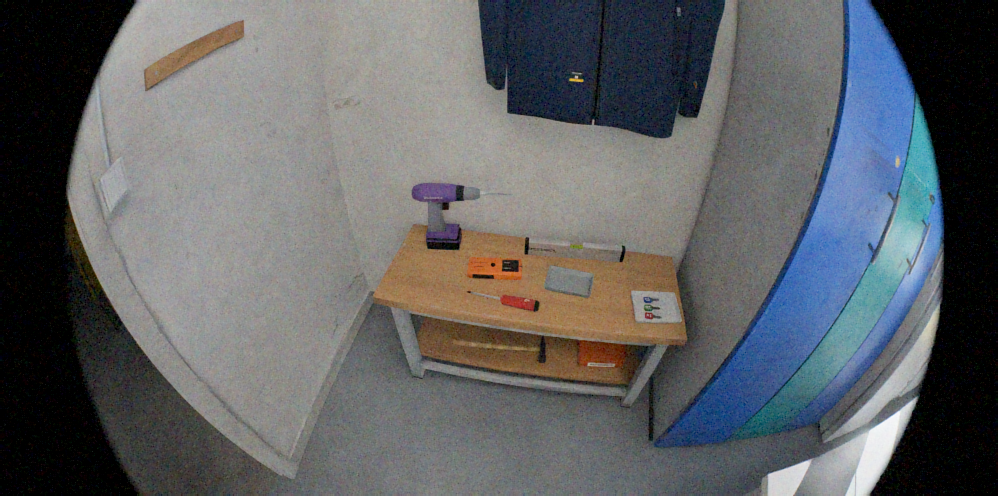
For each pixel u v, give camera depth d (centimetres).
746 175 69.2
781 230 52.7
